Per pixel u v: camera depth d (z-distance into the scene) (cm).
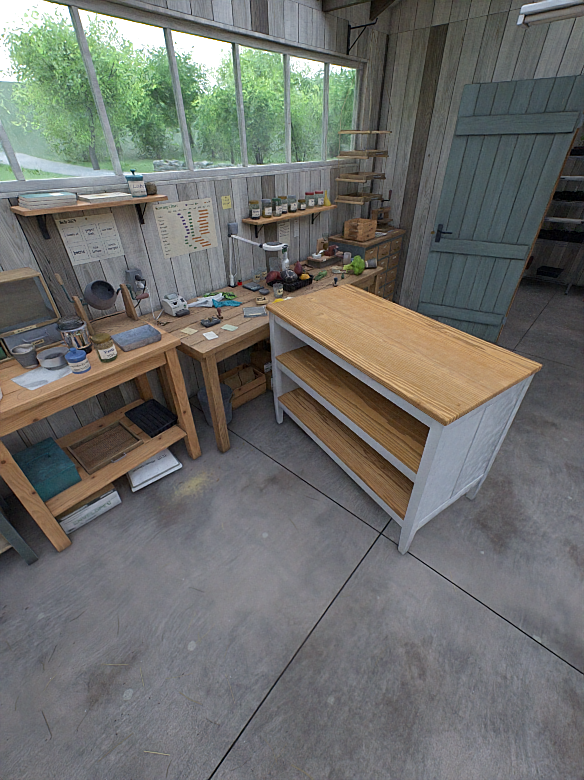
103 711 127.5
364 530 183.2
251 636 145.1
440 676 134.7
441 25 272.7
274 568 167.4
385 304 201.0
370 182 353.3
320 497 200.0
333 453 196.7
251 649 141.5
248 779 114.1
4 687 133.7
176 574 165.6
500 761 117.5
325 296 211.8
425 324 179.2
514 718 125.7
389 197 332.7
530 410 263.0
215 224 236.9
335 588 160.0
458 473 159.3
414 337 167.6
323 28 245.4
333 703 128.3
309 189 291.9
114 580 163.8
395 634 145.5
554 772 115.8
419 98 301.2
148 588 160.7
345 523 186.5
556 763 117.4
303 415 219.9
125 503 197.8
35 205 151.4
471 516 190.0
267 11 211.7
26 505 153.7
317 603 154.9
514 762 117.3
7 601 157.5
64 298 185.6
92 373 152.5
